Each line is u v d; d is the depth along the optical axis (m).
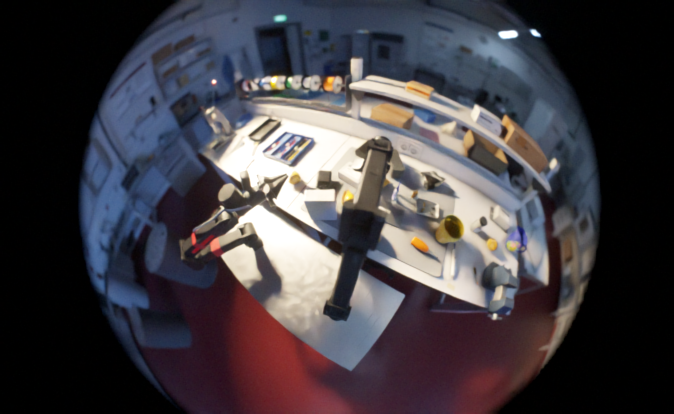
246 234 0.525
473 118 0.466
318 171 0.704
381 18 2.385
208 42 1.084
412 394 0.599
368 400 0.626
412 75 3.627
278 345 0.966
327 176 0.692
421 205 0.641
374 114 0.927
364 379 0.781
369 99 1.243
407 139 0.746
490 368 0.469
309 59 3.540
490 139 0.411
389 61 3.051
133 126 0.728
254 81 0.890
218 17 0.798
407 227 0.595
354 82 0.657
